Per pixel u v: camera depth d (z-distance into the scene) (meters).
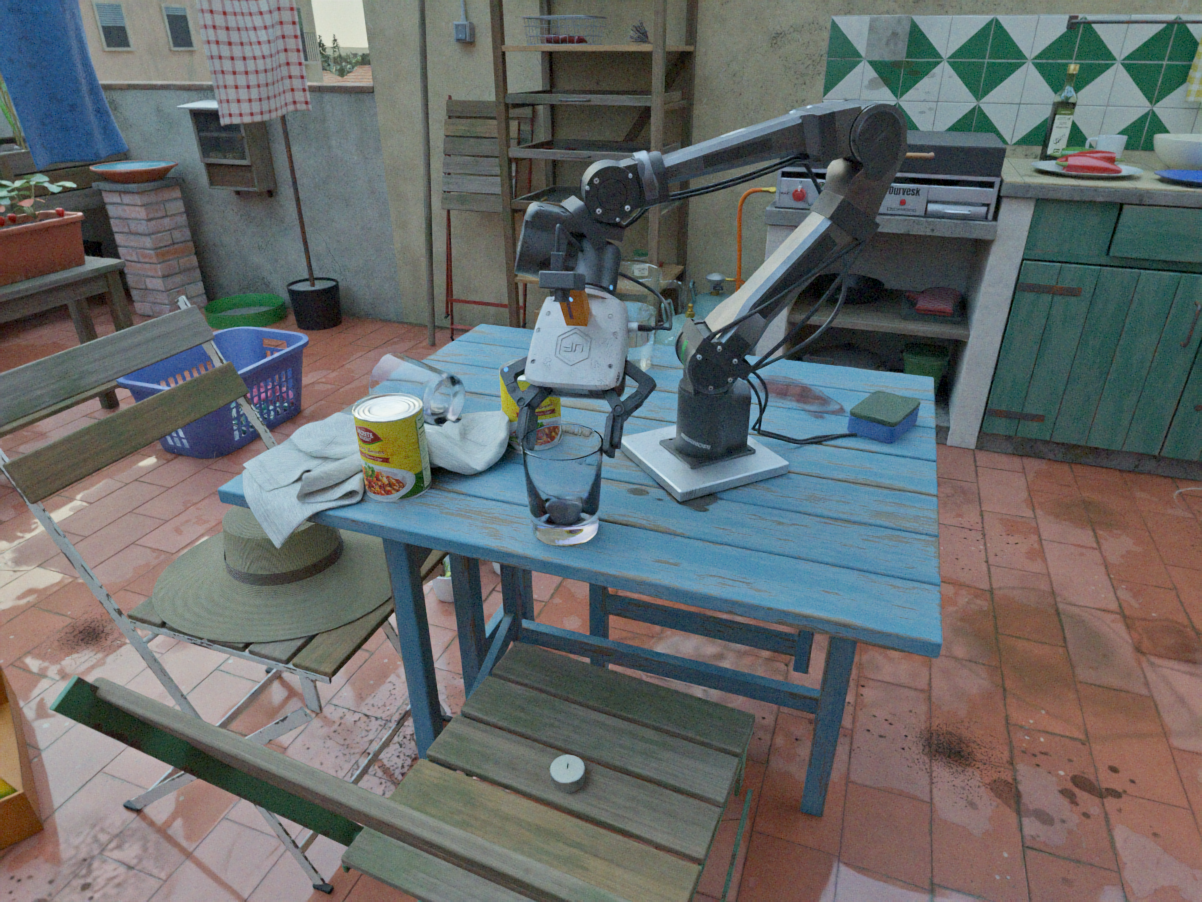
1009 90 2.572
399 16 3.152
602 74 2.987
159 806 1.368
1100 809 1.364
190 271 3.908
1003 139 2.640
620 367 0.785
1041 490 2.358
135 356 1.177
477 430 1.039
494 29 2.614
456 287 3.631
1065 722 1.541
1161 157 2.336
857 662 1.694
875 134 0.767
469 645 1.457
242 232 3.911
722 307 0.895
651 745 0.899
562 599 1.890
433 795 0.838
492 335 1.392
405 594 0.951
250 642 1.061
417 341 3.558
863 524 0.844
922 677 1.654
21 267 2.362
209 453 2.523
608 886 0.747
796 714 1.562
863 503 0.878
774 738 1.508
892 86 2.681
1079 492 2.348
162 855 1.285
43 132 1.871
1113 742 1.496
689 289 3.255
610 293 0.826
